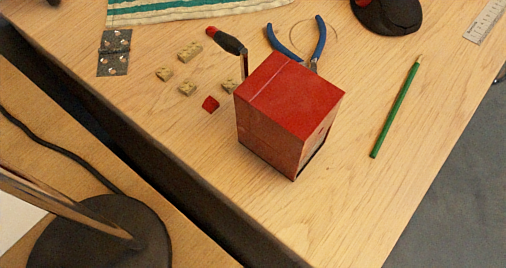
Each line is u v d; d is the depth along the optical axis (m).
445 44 0.467
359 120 0.414
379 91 0.433
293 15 0.493
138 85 0.438
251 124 0.333
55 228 0.396
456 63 0.453
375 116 0.416
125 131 0.661
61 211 0.224
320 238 0.351
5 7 0.501
